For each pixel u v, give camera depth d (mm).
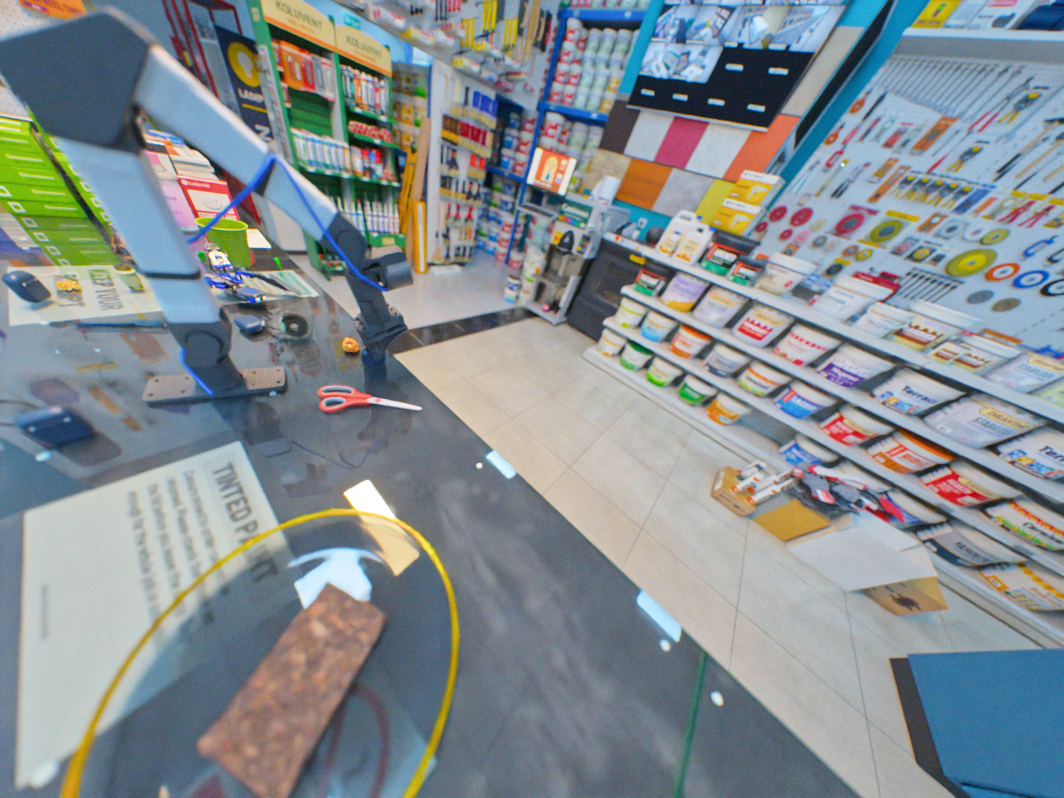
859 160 2683
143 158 302
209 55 2773
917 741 1217
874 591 1718
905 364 1798
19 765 217
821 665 1378
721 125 2553
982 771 1042
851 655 1449
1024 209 2244
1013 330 2500
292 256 3361
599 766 289
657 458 2233
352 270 457
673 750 311
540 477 1814
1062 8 1812
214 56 2794
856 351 1859
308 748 234
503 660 332
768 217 3218
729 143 2563
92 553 315
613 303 3399
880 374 2051
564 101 3700
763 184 2133
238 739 229
